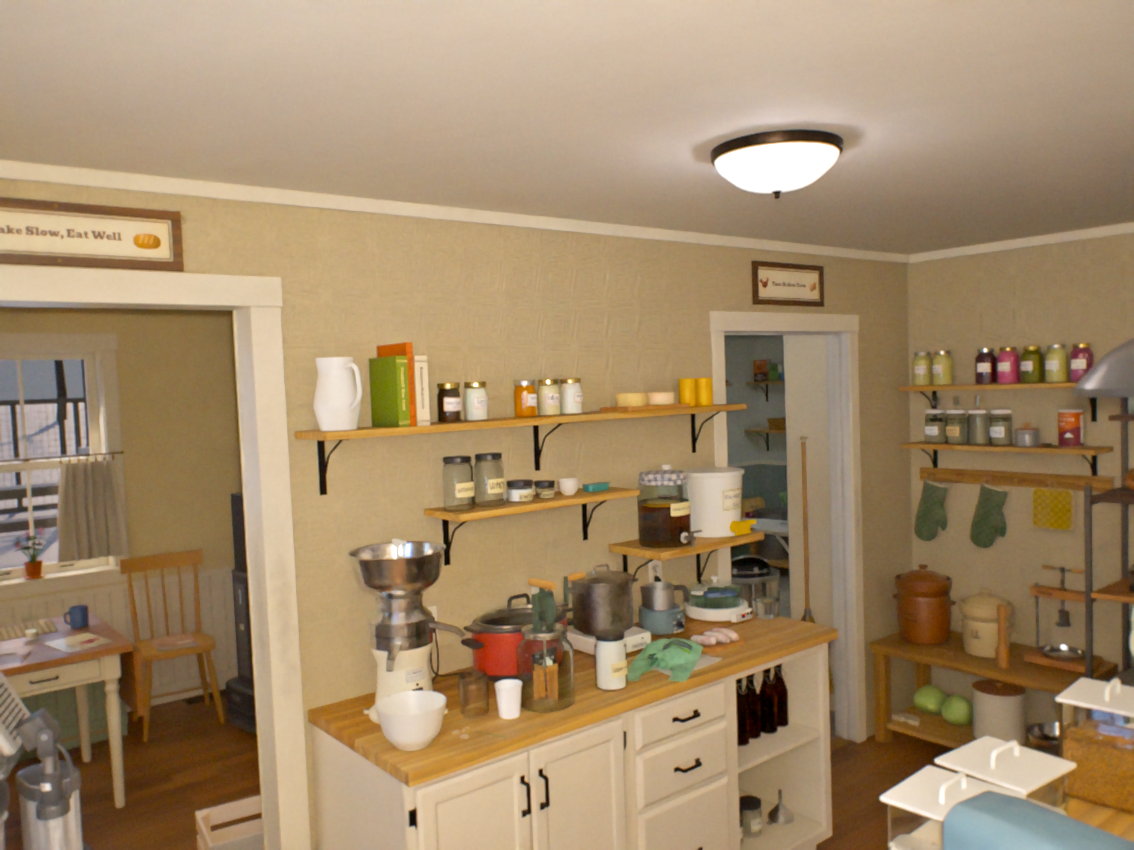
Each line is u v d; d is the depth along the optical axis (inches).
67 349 203.43
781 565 325.73
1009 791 61.34
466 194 111.14
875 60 68.72
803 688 137.34
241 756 184.16
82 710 183.43
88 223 91.90
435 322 117.77
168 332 217.55
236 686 197.65
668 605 133.20
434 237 117.45
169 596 218.82
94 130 78.82
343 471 110.14
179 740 194.03
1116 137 95.33
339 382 102.69
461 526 120.82
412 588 100.85
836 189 116.88
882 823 146.86
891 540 185.55
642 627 133.78
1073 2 59.11
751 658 120.86
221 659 226.82
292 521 106.26
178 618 220.20
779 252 161.36
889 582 185.38
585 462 134.10
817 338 189.61
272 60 63.88
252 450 104.96
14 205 87.58
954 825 47.69
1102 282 159.00
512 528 126.04
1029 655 161.94
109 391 209.10
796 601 198.16
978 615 165.63
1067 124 89.36
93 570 207.88
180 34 58.67
